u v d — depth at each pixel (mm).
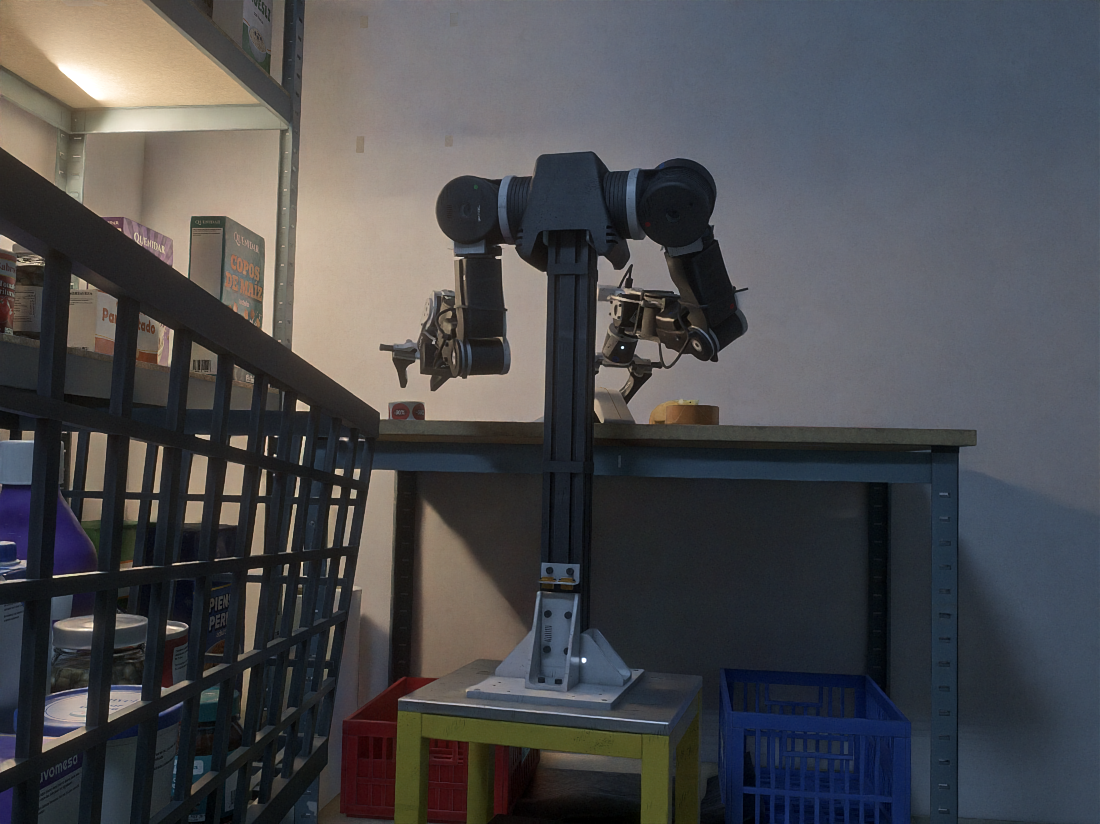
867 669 2214
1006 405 2212
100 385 1403
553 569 1482
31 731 422
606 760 2233
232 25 1894
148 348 1753
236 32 1893
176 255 2482
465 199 1535
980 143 2251
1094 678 2158
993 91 2253
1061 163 2226
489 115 2399
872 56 2292
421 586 2357
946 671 1638
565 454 1490
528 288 2364
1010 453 2205
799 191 2296
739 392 2288
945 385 2231
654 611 2285
